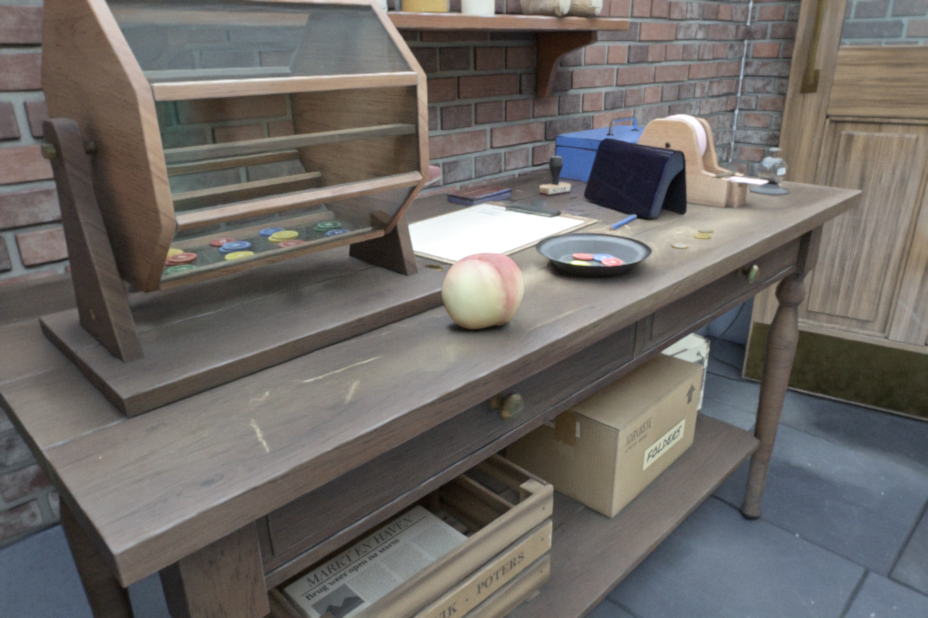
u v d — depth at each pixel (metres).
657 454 1.322
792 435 1.893
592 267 0.807
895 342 1.913
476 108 1.383
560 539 1.191
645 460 1.284
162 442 0.490
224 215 0.531
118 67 0.474
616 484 1.215
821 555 1.450
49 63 0.588
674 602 1.333
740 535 1.512
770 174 1.251
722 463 1.400
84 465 0.464
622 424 1.181
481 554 0.927
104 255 0.556
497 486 1.336
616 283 0.803
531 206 1.139
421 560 1.064
